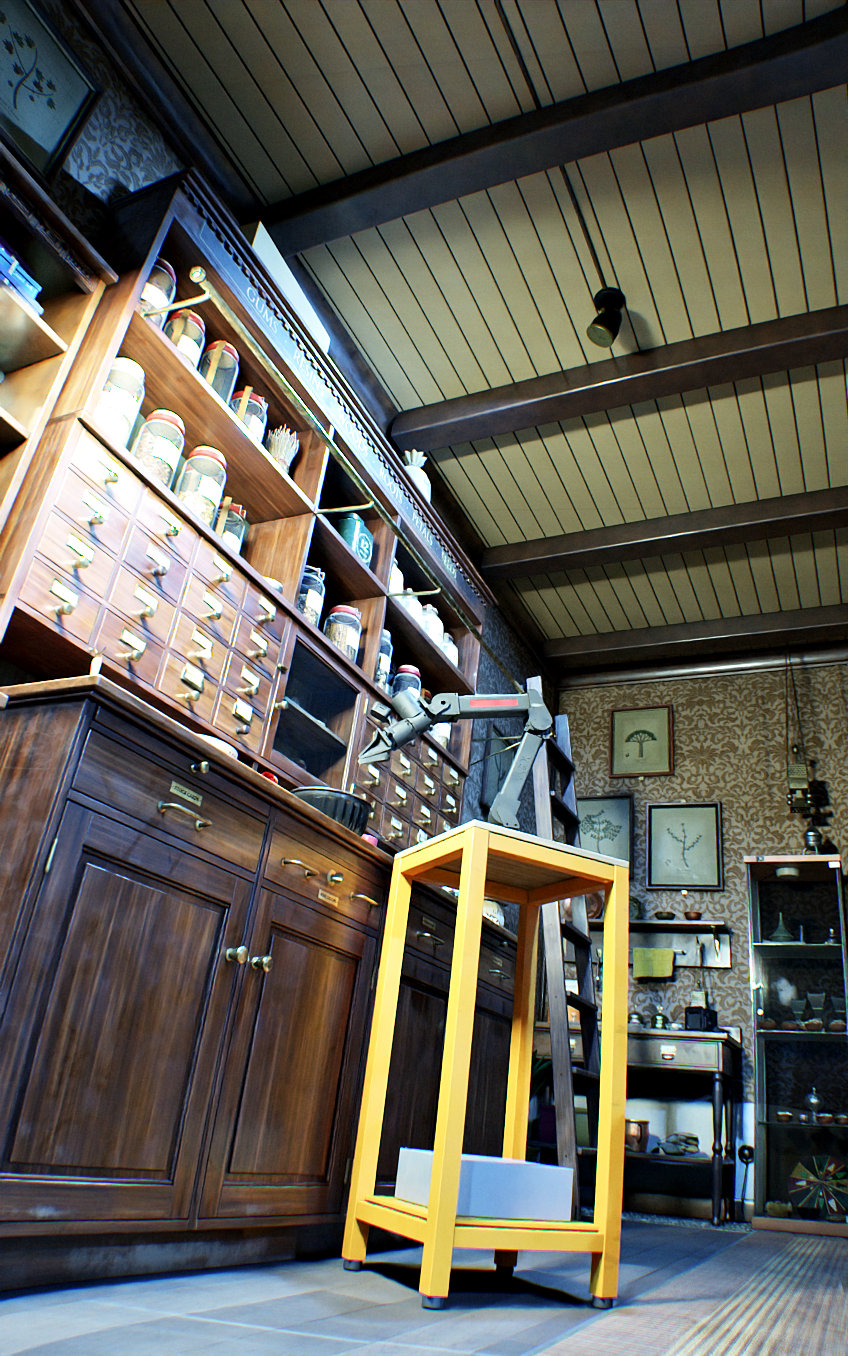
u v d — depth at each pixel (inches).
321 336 112.13
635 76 93.46
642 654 197.97
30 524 68.12
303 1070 72.81
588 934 135.77
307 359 106.37
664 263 115.02
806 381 129.93
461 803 136.07
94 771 55.76
